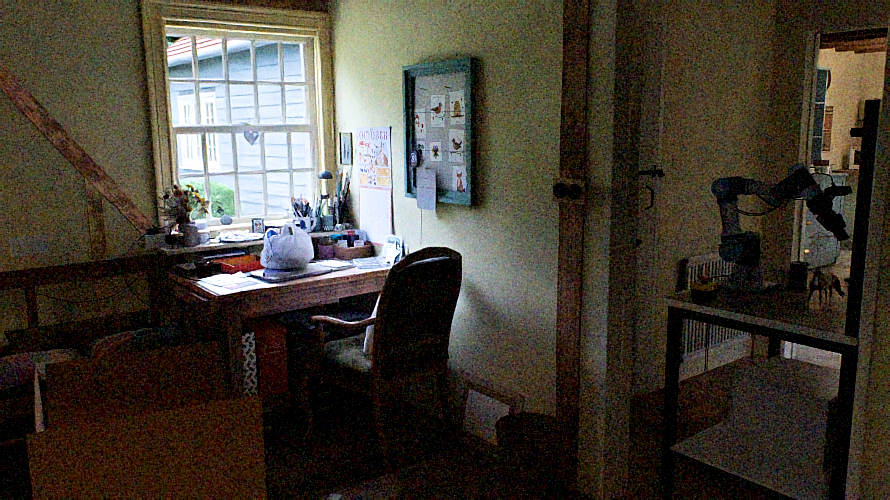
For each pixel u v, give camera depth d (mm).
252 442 2048
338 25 3959
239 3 3713
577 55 2633
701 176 3976
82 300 3442
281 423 3494
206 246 3538
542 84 2799
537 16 2778
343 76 3979
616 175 2592
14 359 3032
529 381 3057
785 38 4204
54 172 3298
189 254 3731
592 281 2712
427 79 3369
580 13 2599
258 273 3412
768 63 4253
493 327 3205
